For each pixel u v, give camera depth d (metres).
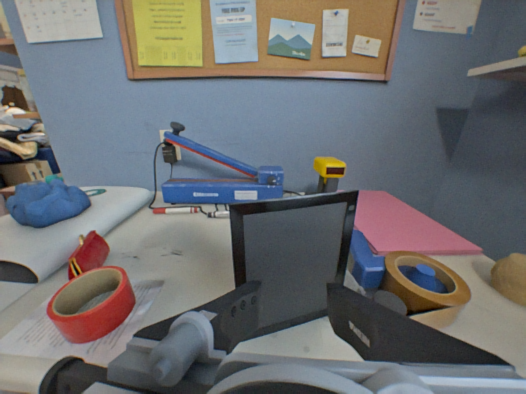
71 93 0.609
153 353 0.050
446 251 0.369
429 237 0.410
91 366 0.061
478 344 0.209
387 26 0.524
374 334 0.076
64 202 0.379
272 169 0.571
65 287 0.233
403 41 0.547
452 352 0.054
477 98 0.595
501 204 0.533
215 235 0.442
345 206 0.207
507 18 0.497
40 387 0.055
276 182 0.564
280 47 0.551
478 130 0.596
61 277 0.306
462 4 0.503
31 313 0.241
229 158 0.566
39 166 1.699
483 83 0.574
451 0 0.500
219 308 0.093
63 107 0.627
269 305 0.218
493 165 0.555
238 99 0.622
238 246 0.180
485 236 0.575
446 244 0.384
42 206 0.350
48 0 0.500
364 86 0.601
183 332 0.056
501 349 0.202
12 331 0.217
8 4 0.504
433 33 0.536
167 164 0.712
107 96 0.615
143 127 0.657
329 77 0.577
